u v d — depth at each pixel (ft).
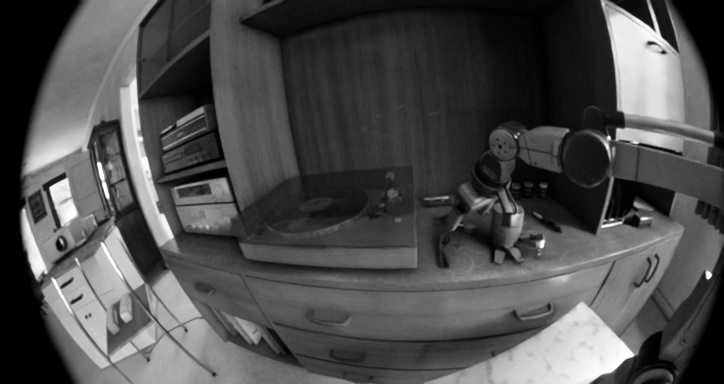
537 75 1.800
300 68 2.232
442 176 2.503
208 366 2.355
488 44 1.796
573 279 1.133
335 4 1.548
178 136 1.714
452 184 2.520
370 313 1.513
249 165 1.818
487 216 1.963
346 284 1.409
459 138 2.296
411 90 2.177
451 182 2.513
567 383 0.592
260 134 1.967
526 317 1.215
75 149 4.391
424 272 1.393
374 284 1.367
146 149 1.757
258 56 1.773
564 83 1.474
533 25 1.541
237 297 1.833
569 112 1.525
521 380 0.765
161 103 1.887
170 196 2.218
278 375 2.499
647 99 0.675
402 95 2.215
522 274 1.174
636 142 0.869
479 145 2.283
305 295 1.555
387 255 1.348
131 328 1.294
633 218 1.161
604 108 1.002
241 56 1.527
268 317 1.871
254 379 2.348
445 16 1.753
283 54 2.175
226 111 1.472
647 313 1.412
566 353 0.781
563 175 1.814
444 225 1.933
